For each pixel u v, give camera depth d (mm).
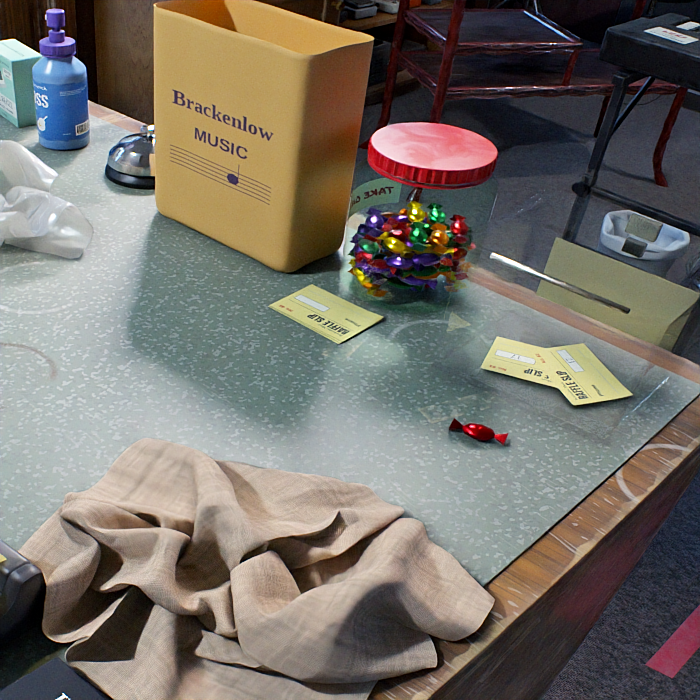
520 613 567
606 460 683
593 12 4051
